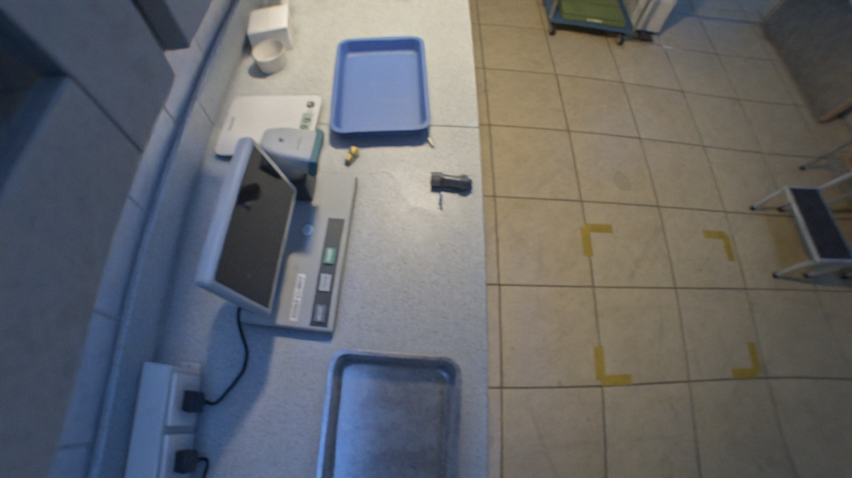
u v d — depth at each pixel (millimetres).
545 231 1738
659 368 1496
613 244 1711
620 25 2089
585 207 1783
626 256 1688
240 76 922
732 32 2330
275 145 612
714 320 1564
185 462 529
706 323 1560
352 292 709
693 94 2083
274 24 889
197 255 739
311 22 995
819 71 2001
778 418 1395
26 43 126
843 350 1495
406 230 753
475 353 666
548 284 1645
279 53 934
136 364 605
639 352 1525
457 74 907
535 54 2174
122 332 580
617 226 1744
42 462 133
